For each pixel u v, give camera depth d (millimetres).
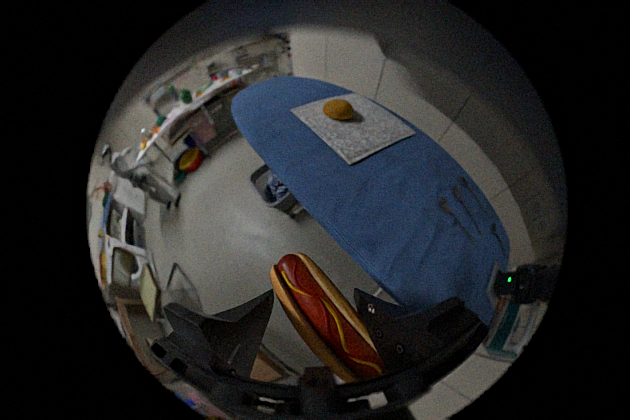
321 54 397
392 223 201
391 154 256
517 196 167
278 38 1463
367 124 285
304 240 1073
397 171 240
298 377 598
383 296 916
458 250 183
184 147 1559
